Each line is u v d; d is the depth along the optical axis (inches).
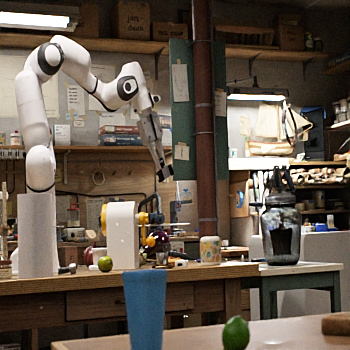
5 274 88.97
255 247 135.21
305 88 221.64
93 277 89.69
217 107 131.82
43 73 100.71
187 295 95.86
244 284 122.51
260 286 99.98
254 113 214.02
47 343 185.50
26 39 181.03
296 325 47.76
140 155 197.88
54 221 99.54
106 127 186.94
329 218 200.66
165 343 42.65
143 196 197.39
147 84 201.22
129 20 190.23
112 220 98.29
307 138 206.75
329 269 103.28
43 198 88.82
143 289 38.37
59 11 170.67
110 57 197.62
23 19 170.35
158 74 202.84
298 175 192.35
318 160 209.49
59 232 173.06
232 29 202.43
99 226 191.82
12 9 165.52
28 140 100.55
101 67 196.36
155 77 202.25
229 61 211.96
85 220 190.57
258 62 215.78
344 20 229.17
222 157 131.59
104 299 91.40
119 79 110.52
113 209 98.72
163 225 179.38
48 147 100.71
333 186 206.00
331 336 42.31
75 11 172.21
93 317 90.68
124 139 188.53
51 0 192.25
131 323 38.95
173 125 128.23
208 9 129.14
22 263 88.14
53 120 190.19
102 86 113.43
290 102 219.18
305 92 221.54
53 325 89.19
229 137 210.21
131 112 198.73
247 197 195.12
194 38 128.51
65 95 191.93
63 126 185.58
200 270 95.41
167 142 202.46
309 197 219.46
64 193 188.87
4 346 174.60
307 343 40.19
